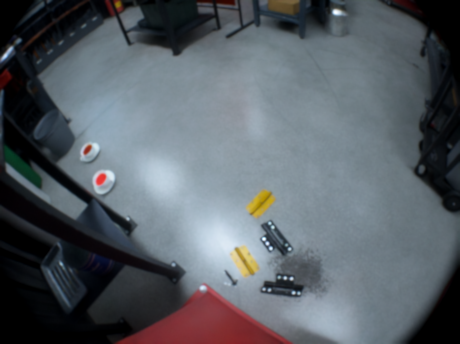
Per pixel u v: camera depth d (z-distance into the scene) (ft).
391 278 2.373
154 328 0.986
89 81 6.229
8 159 3.157
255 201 3.378
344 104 4.147
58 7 7.758
